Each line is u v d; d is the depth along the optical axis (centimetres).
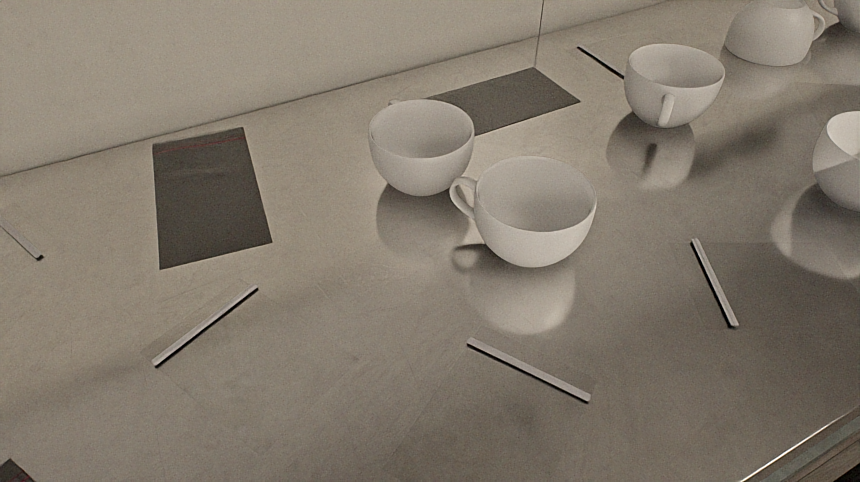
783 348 47.0
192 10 62.4
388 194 60.7
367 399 43.9
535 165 54.6
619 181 62.1
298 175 62.9
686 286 51.7
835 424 43.4
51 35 57.8
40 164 64.7
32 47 57.6
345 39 72.7
